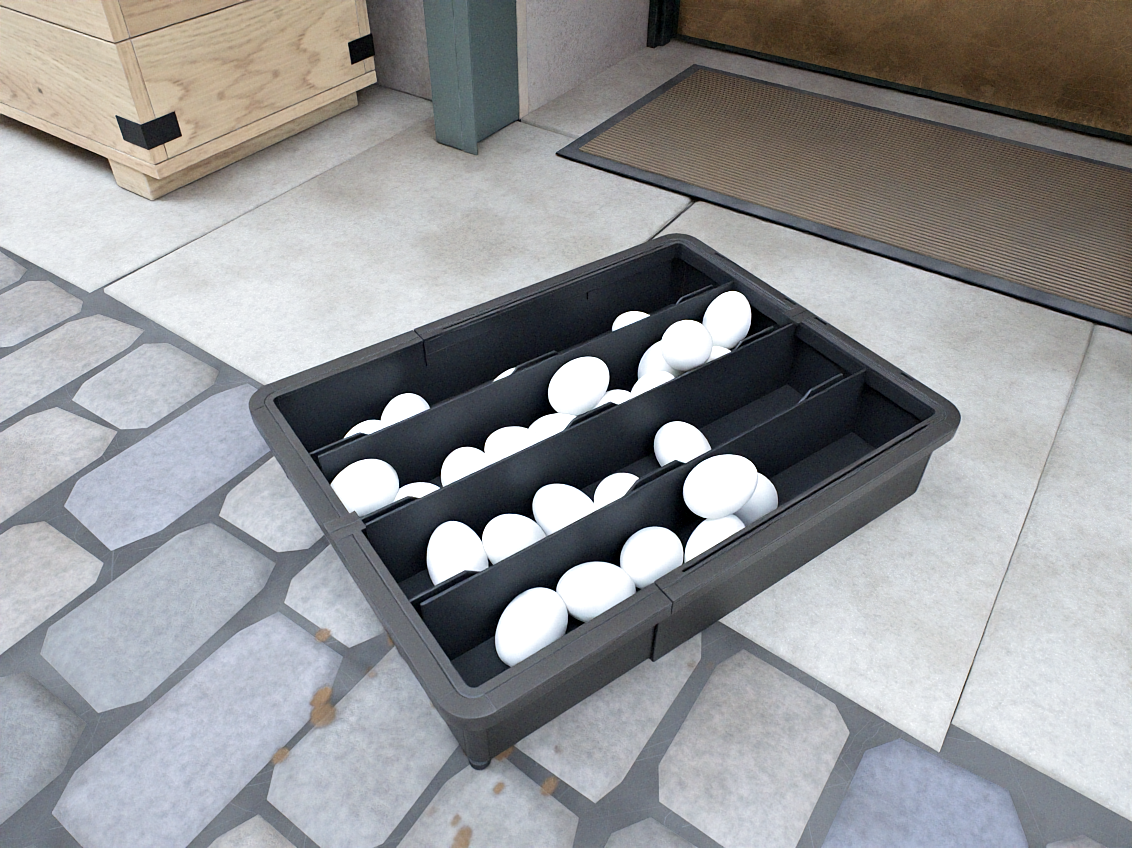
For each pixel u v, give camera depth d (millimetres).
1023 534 685
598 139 1190
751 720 566
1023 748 551
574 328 832
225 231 1016
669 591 535
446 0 1054
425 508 603
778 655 607
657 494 621
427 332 732
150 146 992
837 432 741
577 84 1350
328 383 696
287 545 673
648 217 1052
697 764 543
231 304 906
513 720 523
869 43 1318
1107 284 934
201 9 982
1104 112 1196
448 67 1111
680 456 685
